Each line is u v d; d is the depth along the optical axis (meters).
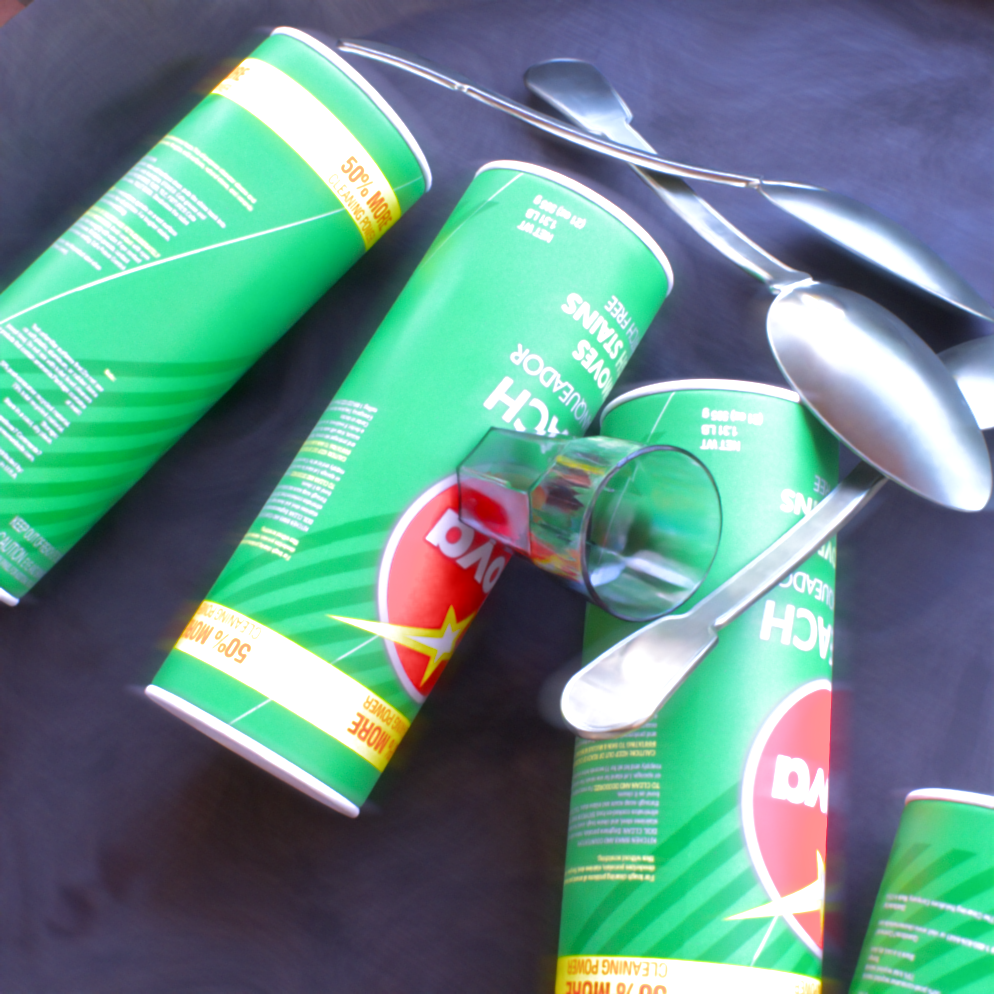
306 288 0.521
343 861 0.500
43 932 0.504
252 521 0.538
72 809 0.515
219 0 0.569
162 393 0.503
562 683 0.510
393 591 0.462
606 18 0.581
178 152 0.509
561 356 0.482
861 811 0.488
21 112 0.554
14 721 0.526
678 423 0.463
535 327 0.479
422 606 0.466
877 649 0.502
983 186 0.545
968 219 0.542
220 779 0.512
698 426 0.461
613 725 0.401
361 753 0.463
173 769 0.515
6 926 0.506
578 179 0.563
